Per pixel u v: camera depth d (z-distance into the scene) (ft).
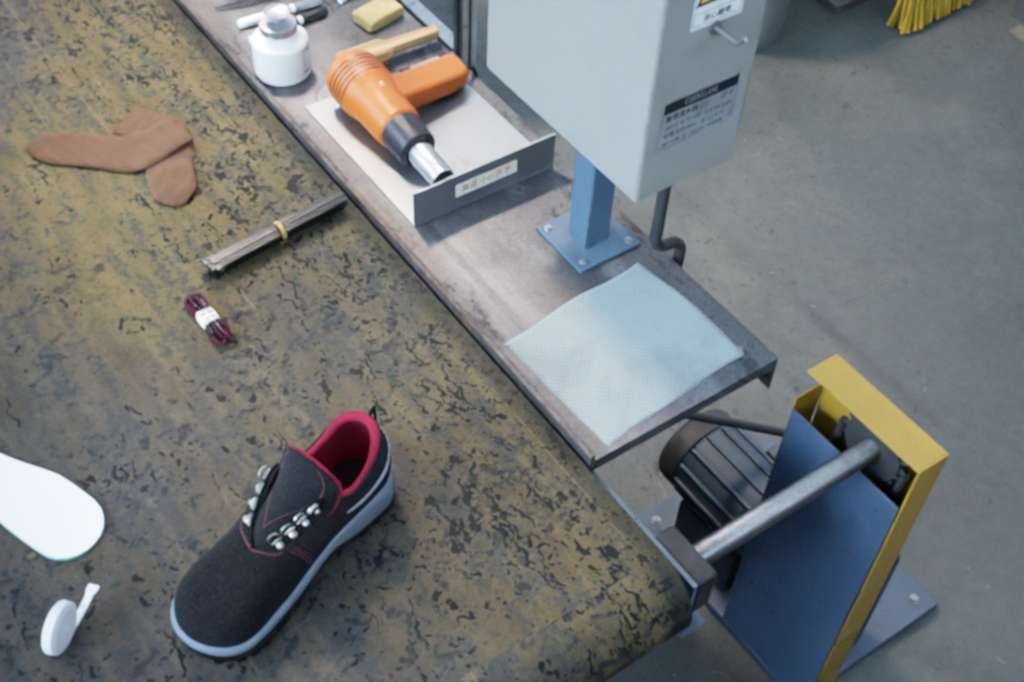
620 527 4.621
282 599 4.238
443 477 4.738
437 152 5.919
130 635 4.275
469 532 4.585
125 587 4.393
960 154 9.882
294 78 6.201
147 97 6.130
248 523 4.217
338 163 5.865
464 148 5.943
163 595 4.378
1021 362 8.497
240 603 4.116
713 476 6.789
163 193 5.648
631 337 5.222
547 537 4.582
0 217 5.559
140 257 5.429
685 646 7.045
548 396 5.008
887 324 8.682
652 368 5.115
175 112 6.064
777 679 6.865
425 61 6.368
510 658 4.271
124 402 4.918
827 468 5.010
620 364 5.123
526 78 5.004
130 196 5.674
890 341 8.581
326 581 4.435
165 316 5.215
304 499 4.198
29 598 4.353
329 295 5.322
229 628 4.085
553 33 4.701
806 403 5.402
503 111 6.151
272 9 6.081
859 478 5.156
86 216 5.581
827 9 11.102
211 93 6.167
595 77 4.591
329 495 4.216
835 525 5.443
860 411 5.032
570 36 4.614
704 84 4.490
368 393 4.987
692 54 4.335
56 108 6.054
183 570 4.444
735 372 5.121
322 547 4.336
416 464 4.773
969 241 9.245
